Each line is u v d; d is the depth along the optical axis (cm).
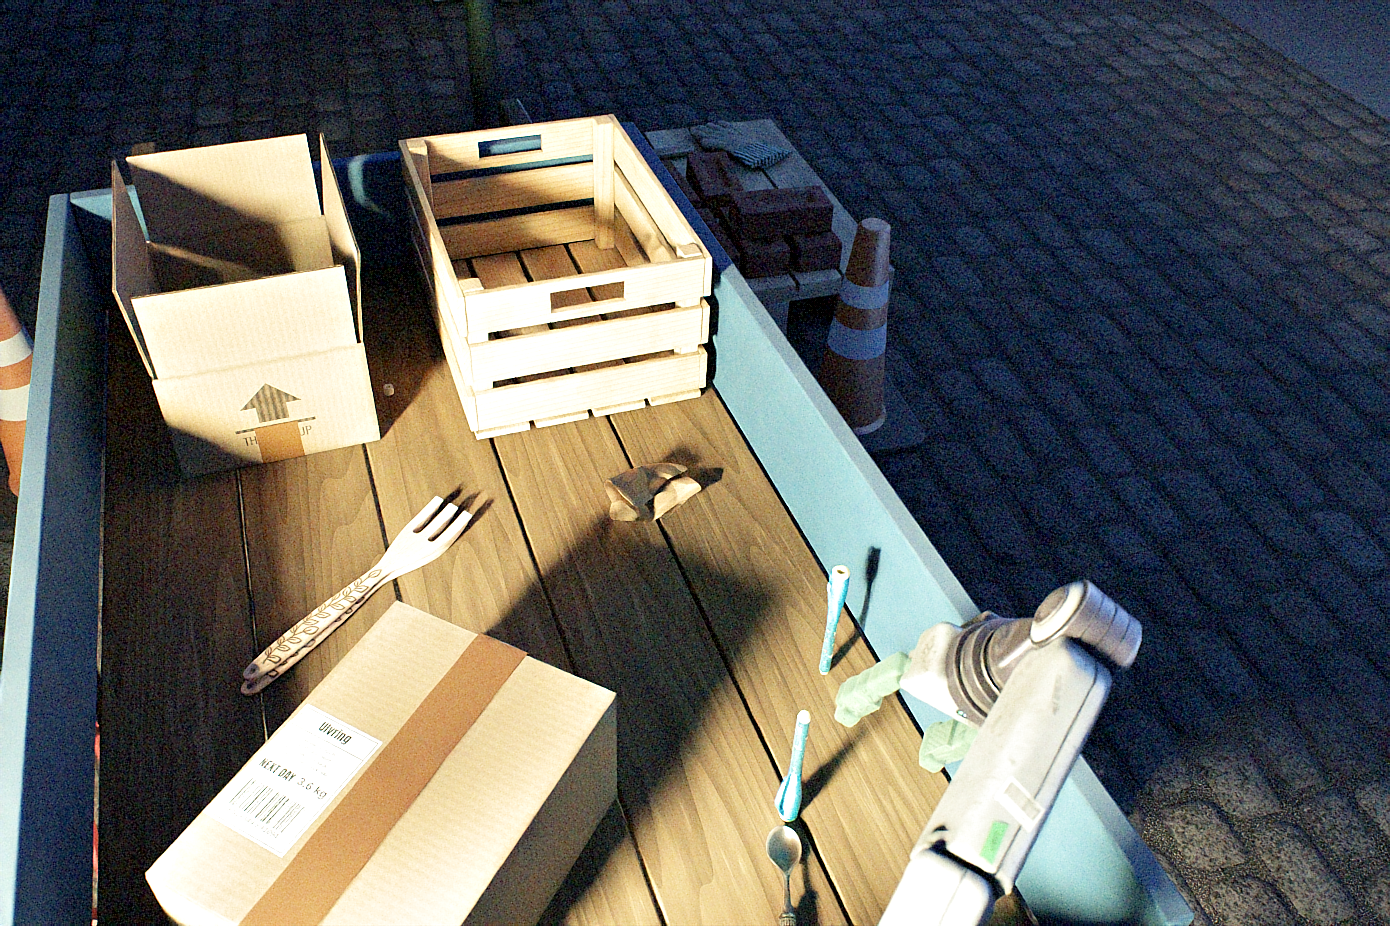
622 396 146.5
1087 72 392.9
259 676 112.6
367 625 121.0
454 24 405.2
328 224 150.9
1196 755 187.6
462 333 132.7
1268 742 189.3
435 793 89.3
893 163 338.1
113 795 105.1
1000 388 258.5
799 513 133.0
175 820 103.5
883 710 115.0
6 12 403.4
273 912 81.6
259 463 138.9
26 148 328.1
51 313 131.6
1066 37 414.8
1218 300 288.7
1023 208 320.5
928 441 244.6
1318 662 202.8
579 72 379.0
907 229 310.0
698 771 109.1
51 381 122.4
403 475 138.4
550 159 169.8
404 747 92.2
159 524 131.0
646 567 128.5
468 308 130.9
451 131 343.4
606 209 171.5
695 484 134.9
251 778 89.6
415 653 99.5
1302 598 213.7
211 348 126.8
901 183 329.3
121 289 122.5
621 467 140.8
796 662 119.2
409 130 343.2
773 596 125.9
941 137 352.1
